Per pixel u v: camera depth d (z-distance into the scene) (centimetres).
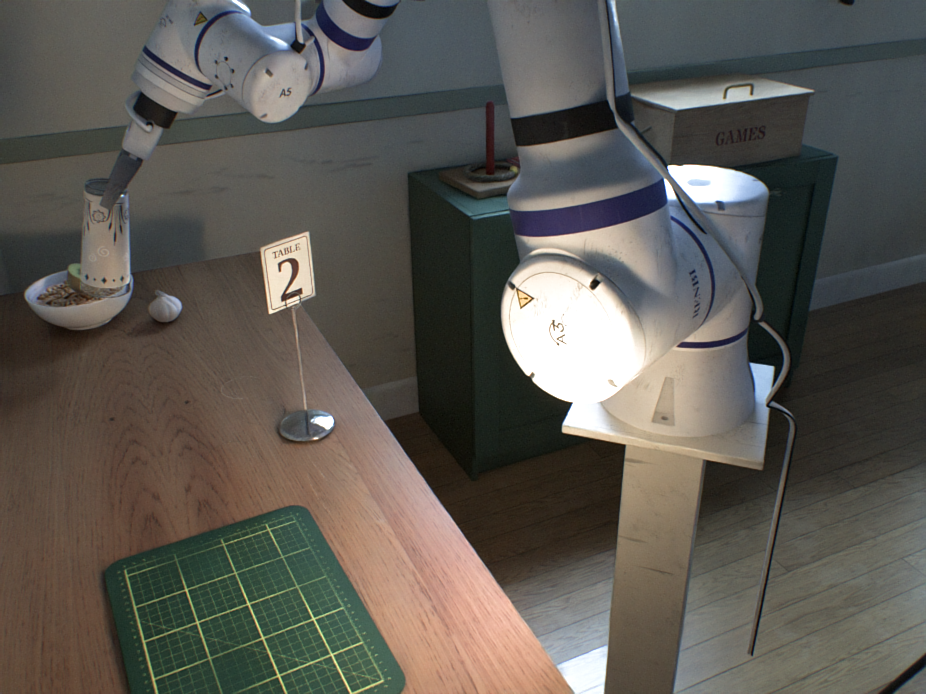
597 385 83.9
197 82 118.1
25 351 133.6
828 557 211.8
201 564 90.2
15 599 86.6
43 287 143.1
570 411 109.0
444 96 232.1
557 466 246.6
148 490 102.1
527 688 76.1
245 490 101.8
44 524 96.8
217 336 137.3
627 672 130.8
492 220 205.4
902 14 292.5
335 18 113.8
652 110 229.0
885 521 223.5
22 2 183.9
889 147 317.2
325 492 101.3
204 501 100.1
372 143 230.9
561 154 80.2
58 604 85.9
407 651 80.0
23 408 118.8
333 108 220.5
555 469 245.3
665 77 259.9
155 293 141.0
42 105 193.7
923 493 233.5
